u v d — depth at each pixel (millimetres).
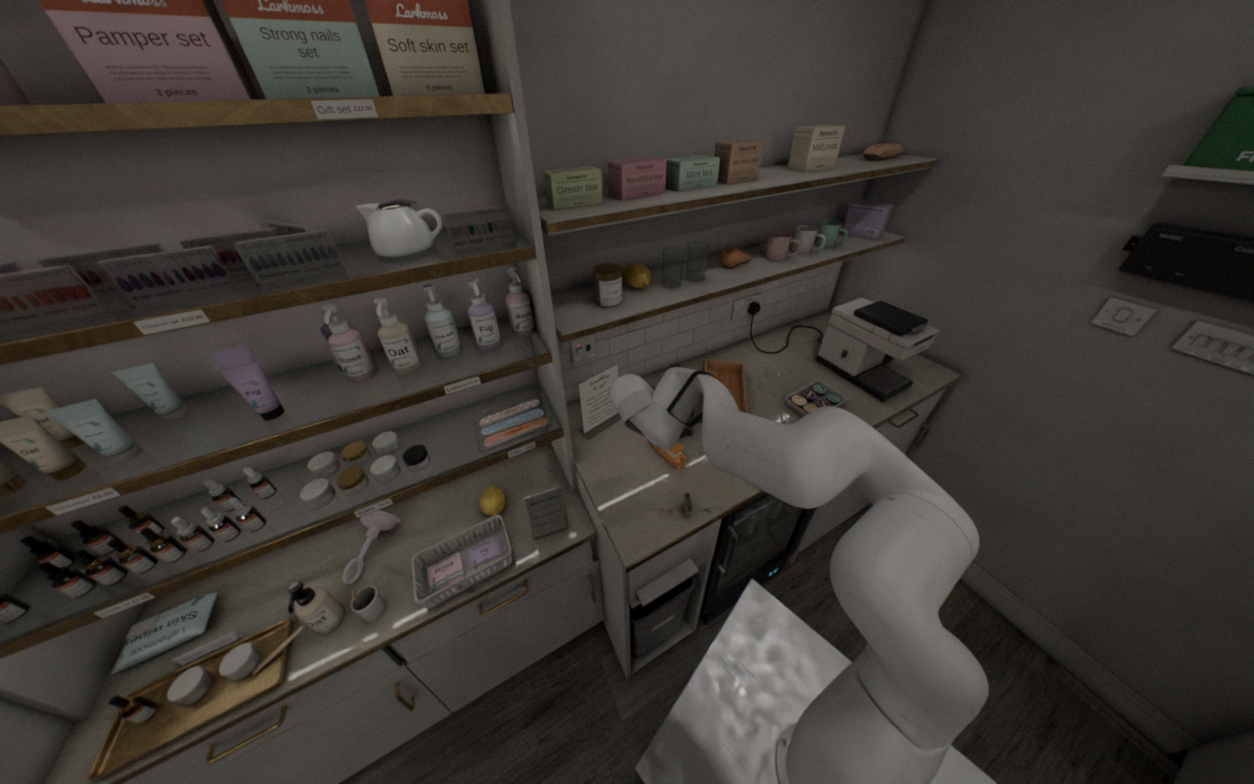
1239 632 1003
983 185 1225
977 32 1145
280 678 814
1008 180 1170
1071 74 1007
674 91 983
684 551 990
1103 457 1144
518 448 992
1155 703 1185
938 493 381
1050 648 1385
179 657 819
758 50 1037
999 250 1232
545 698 1331
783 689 694
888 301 1594
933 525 356
